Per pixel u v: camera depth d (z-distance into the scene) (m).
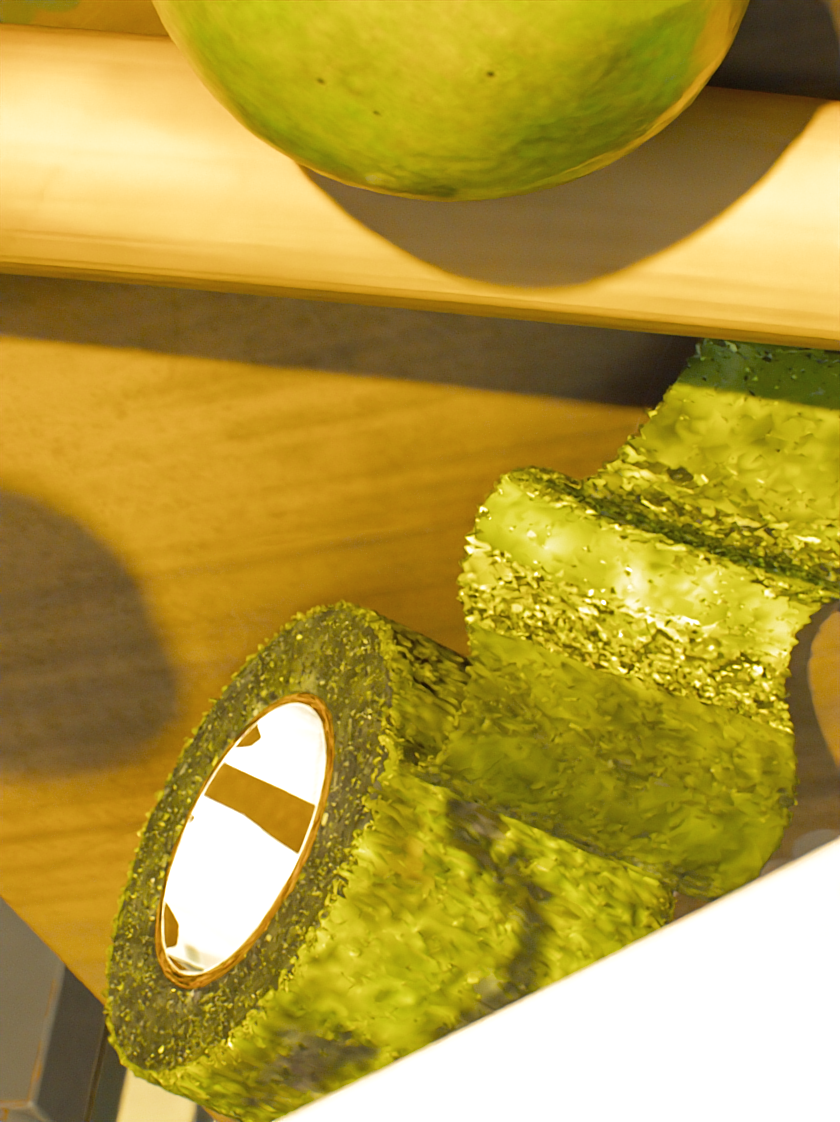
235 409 0.376
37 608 0.419
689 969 0.066
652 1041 0.064
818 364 0.346
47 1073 0.662
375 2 0.240
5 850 0.478
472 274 0.305
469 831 0.368
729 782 0.366
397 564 0.399
